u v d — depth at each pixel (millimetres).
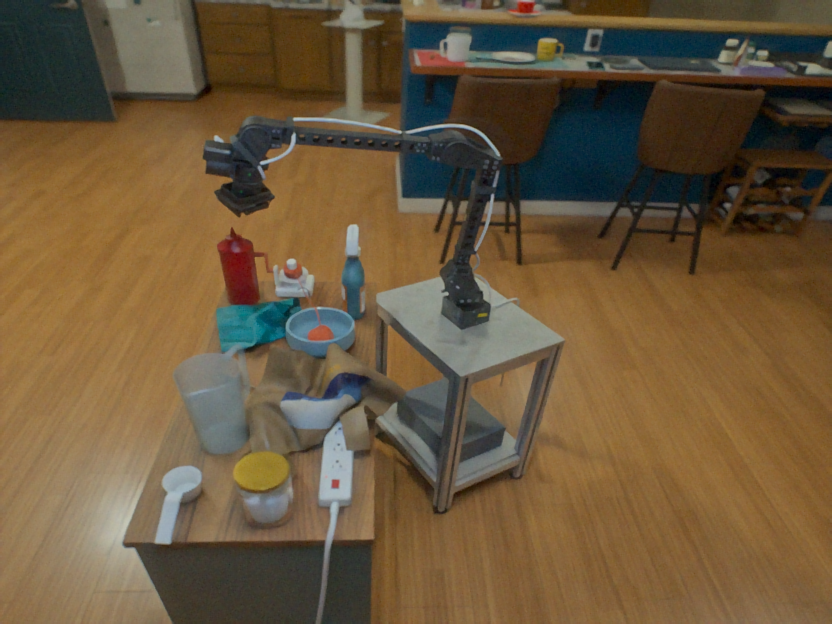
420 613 1613
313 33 5198
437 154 1296
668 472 2056
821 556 1807
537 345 1571
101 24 4960
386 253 3257
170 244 3245
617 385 2423
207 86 5811
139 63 5176
